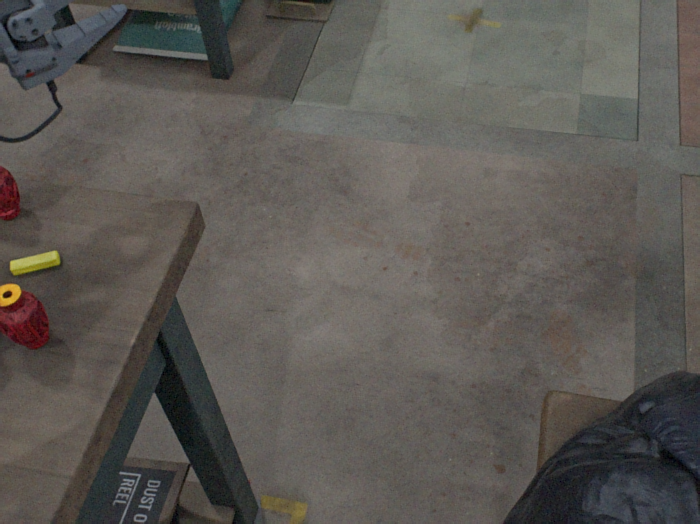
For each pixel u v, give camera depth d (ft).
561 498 2.489
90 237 2.715
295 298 5.968
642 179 6.516
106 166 6.930
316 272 6.107
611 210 6.333
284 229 6.388
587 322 5.708
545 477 2.690
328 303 5.925
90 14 8.310
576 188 6.493
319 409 5.395
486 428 5.249
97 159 6.989
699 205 6.317
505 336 5.671
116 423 2.401
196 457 3.824
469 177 6.631
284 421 5.355
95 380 2.372
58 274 2.624
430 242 6.229
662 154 6.675
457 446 5.182
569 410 3.133
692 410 2.601
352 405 5.401
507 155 6.763
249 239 6.343
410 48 7.707
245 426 5.347
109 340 2.456
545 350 5.584
